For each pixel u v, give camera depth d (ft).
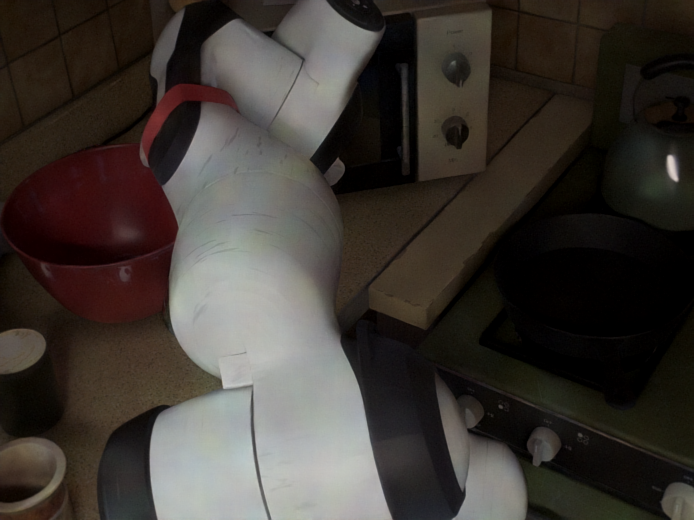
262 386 1.968
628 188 5.021
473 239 5.078
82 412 4.296
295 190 2.189
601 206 5.438
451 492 1.896
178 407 2.034
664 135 4.927
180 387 4.381
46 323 4.751
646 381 4.393
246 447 1.890
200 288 1.975
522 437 4.555
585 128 5.824
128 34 5.986
